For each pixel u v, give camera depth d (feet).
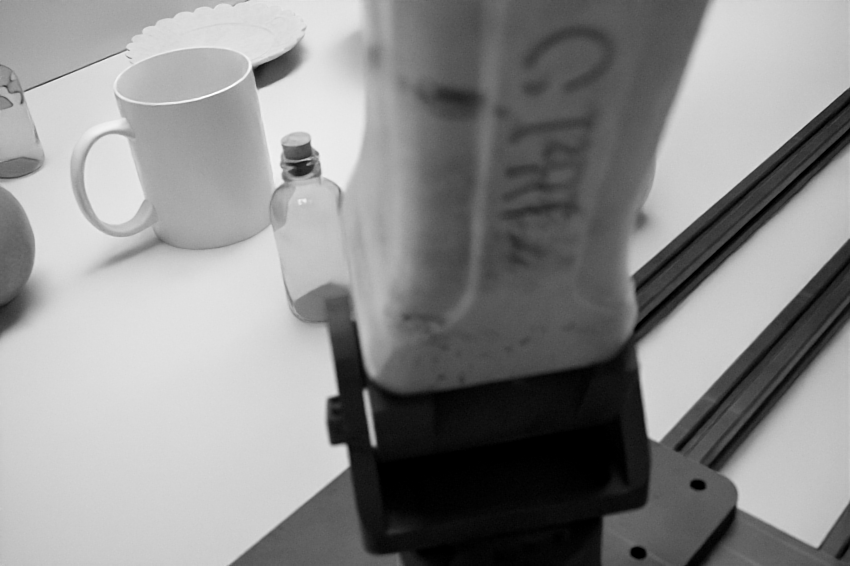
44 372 1.662
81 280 1.880
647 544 1.124
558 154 0.503
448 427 0.838
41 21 2.617
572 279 0.640
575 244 0.593
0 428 1.556
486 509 0.878
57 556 1.335
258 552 1.203
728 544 1.155
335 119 2.355
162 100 1.981
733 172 2.004
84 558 1.329
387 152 0.568
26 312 1.809
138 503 1.402
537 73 0.442
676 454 1.232
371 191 0.699
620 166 0.536
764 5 2.710
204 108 1.768
